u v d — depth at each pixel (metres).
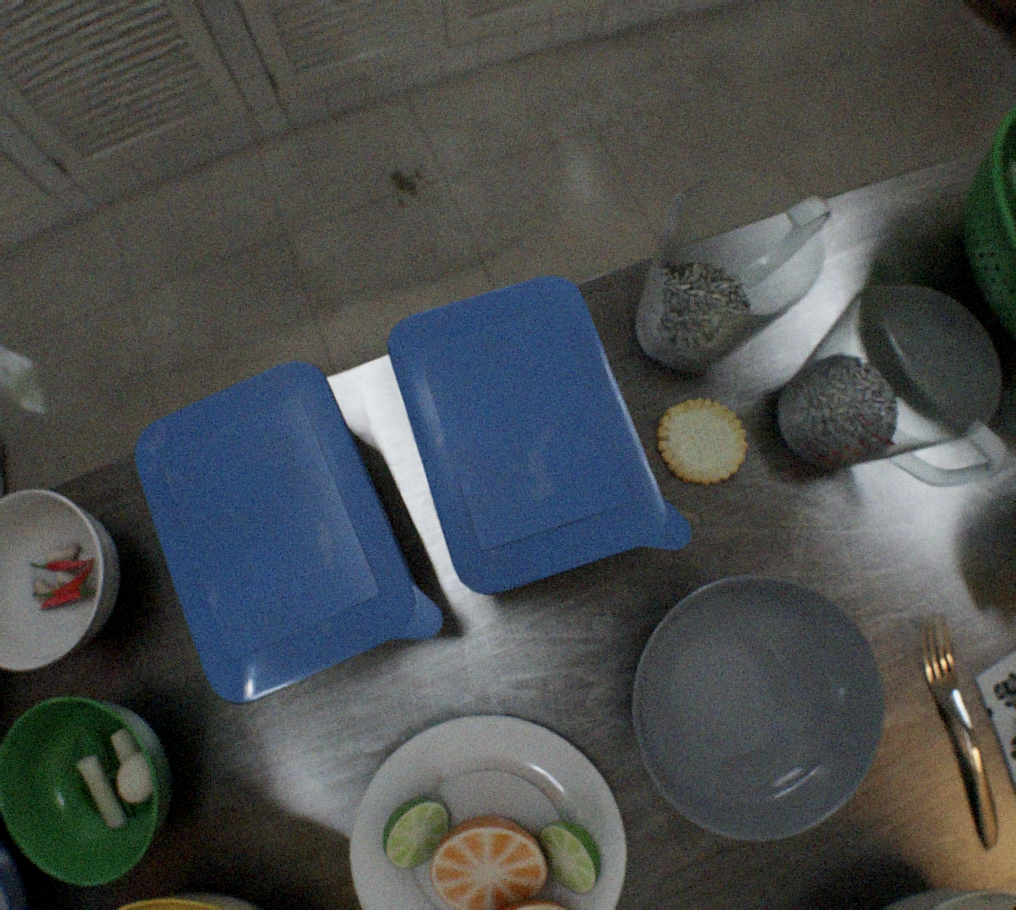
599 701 0.378
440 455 0.334
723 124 1.434
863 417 0.317
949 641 0.383
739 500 0.408
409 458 0.417
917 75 1.486
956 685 0.374
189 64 1.149
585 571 0.397
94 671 0.383
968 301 0.443
